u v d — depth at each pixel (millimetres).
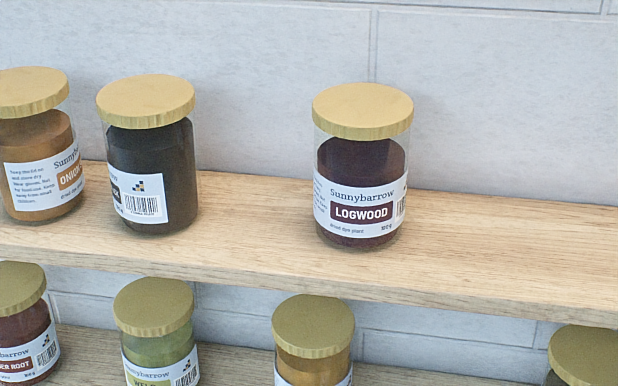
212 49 849
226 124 896
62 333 1106
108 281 1066
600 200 854
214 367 1044
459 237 806
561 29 764
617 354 848
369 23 799
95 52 880
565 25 761
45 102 770
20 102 760
